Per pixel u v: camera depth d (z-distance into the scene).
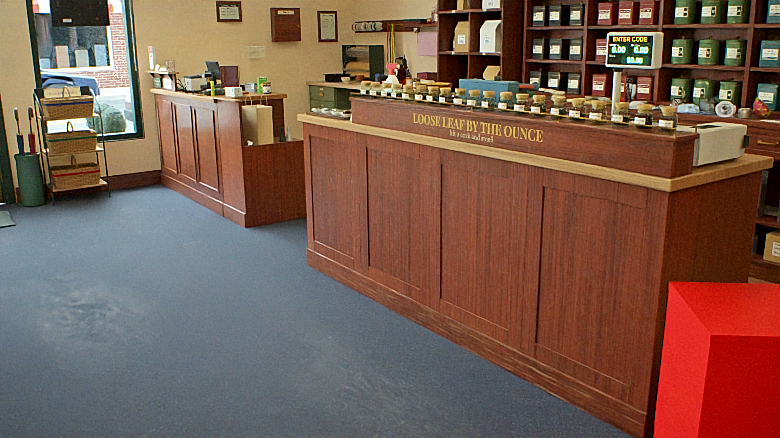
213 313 3.443
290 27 6.983
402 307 3.374
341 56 7.497
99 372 2.830
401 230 3.306
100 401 2.599
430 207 3.079
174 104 5.885
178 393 2.659
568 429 2.382
